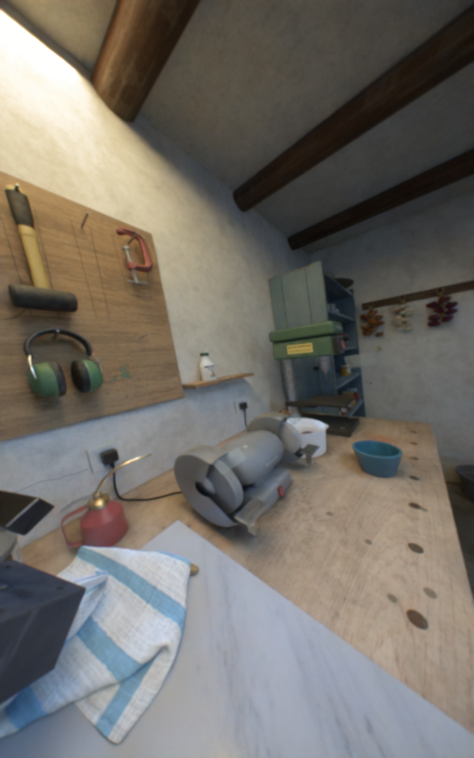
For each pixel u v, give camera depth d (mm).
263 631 260
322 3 502
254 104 690
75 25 499
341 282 1341
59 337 483
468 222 1222
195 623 275
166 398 682
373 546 359
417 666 222
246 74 615
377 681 213
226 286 966
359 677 217
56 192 508
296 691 212
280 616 274
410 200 1126
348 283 1366
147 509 507
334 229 1337
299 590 303
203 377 776
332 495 493
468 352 1322
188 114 700
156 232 707
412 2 513
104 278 562
